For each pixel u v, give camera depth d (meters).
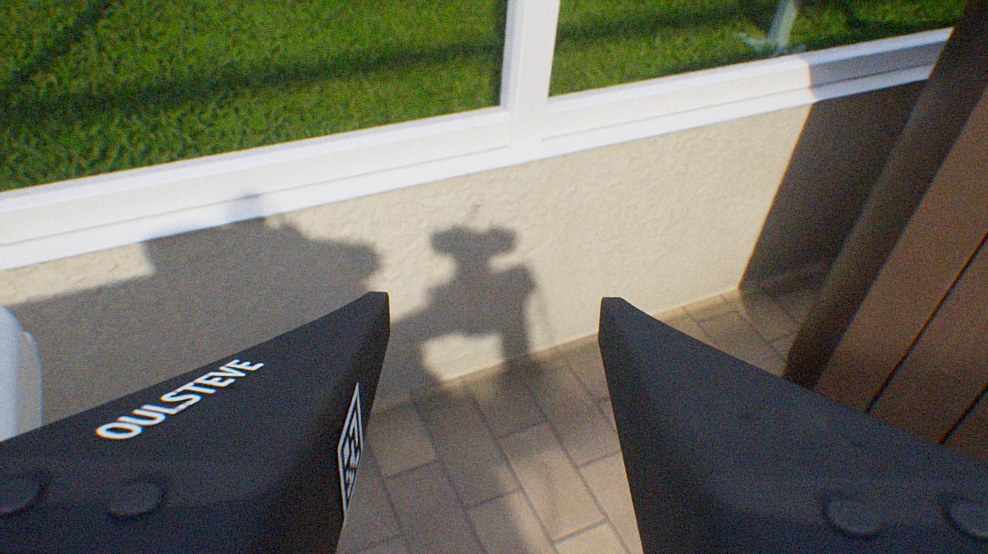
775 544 0.059
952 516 0.061
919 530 0.060
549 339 1.349
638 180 1.168
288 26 2.347
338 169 0.943
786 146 1.282
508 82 1.000
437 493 1.119
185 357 0.996
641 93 1.095
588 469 1.168
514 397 1.270
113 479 0.064
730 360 0.098
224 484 0.064
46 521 0.059
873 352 1.065
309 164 0.920
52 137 1.779
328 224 0.956
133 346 0.946
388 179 0.965
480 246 1.108
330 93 2.024
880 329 1.044
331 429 0.085
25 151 1.746
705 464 0.070
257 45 2.239
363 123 1.929
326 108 1.968
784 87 1.223
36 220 0.813
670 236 1.305
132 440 0.071
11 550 0.056
